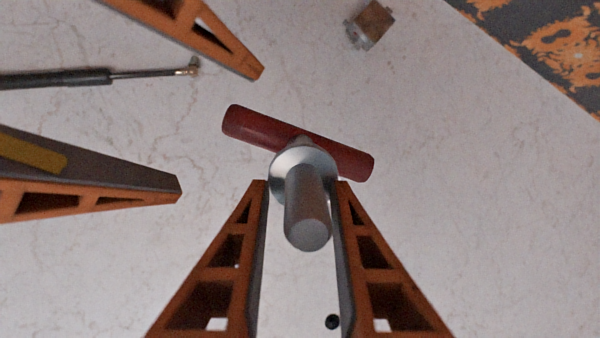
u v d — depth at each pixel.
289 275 0.441
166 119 0.410
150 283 0.406
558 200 0.528
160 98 0.408
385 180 0.468
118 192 0.078
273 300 0.437
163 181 0.089
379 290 0.068
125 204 0.082
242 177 0.428
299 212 0.070
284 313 0.440
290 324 0.441
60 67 0.386
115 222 0.398
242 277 0.066
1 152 0.063
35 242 0.381
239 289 0.063
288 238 0.071
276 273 0.438
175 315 0.059
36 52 0.381
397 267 0.069
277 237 0.438
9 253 0.376
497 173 0.505
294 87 0.442
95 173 0.075
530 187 0.517
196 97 0.417
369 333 0.056
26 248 0.379
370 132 0.464
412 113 0.476
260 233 0.078
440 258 0.486
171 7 0.062
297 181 0.086
